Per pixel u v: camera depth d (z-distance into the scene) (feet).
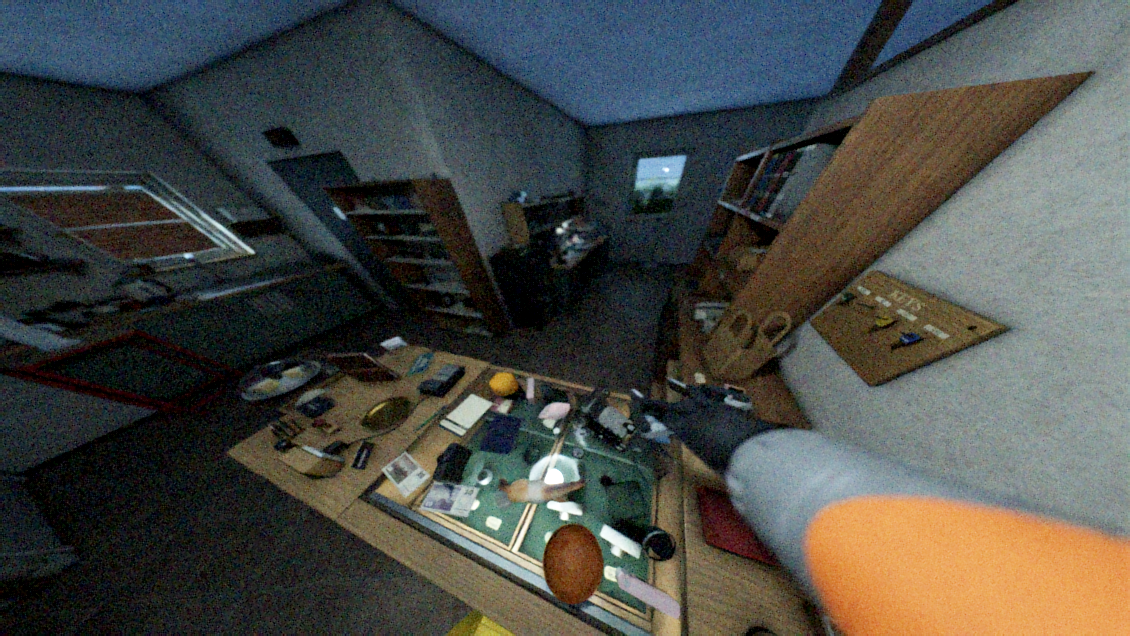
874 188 1.698
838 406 2.037
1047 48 1.347
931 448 1.394
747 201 3.372
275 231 7.918
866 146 1.559
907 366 1.561
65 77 4.651
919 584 0.236
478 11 3.464
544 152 7.837
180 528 3.703
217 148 6.119
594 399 1.844
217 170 6.677
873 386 1.800
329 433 2.317
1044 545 0.221
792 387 2.632
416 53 3.662
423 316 9.725
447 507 1.756
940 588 0.227
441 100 4.205
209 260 6.992
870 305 1.917
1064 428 1.005
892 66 2.410
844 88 3.036
